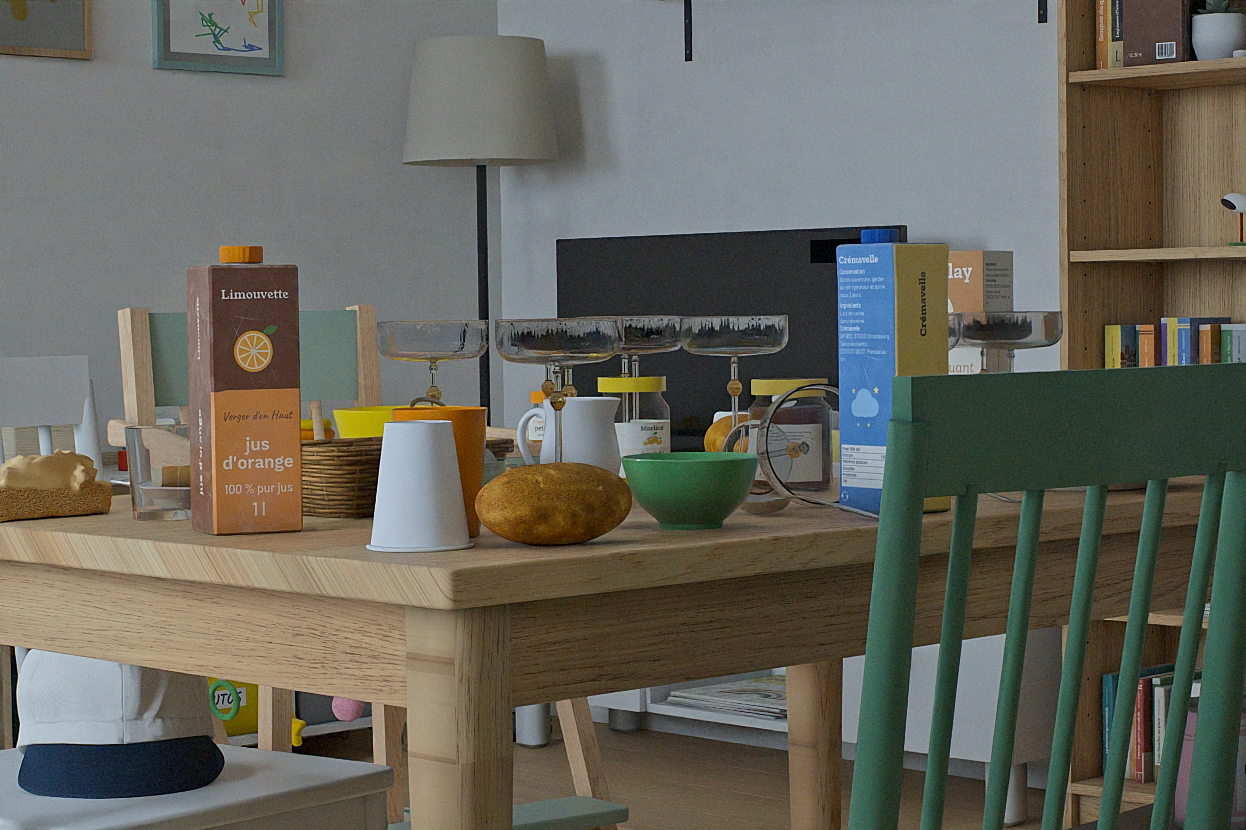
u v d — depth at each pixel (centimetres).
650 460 206.1
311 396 357.0
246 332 208.8
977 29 512.7
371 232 590.0
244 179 566.3
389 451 193.9
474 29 609.1
